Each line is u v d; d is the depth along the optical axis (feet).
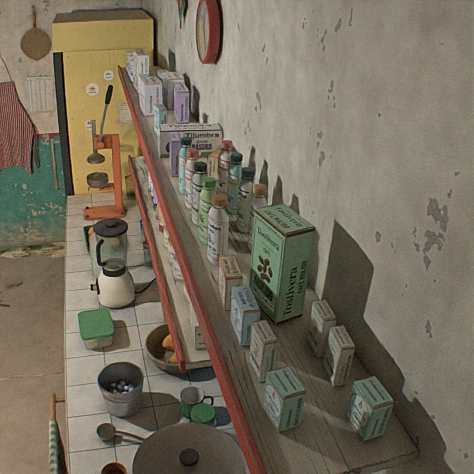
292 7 3.231
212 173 4.791
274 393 2.321
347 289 2.903
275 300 2.984
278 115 3.703
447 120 1.906
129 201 10.125
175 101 6.435
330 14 2.737
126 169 10.577
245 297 2.863
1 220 13.368
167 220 4.126
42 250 13.757
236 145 4.858
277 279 2.913
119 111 9.921
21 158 12.527
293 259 2.852
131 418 5.491
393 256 2.399
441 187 1.994
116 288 6.991
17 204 13.279
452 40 1.803
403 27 2.098
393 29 2.174
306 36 3.081
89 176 9.335
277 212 2.949
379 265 2.534
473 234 1.831
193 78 6.517
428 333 2.164
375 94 2.401
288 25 3.333
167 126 5.271
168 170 5.015
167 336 6.465
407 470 2.375
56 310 11.558
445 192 1.972
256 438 2.317
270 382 2.346
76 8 11.266
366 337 2.726
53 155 10.055
